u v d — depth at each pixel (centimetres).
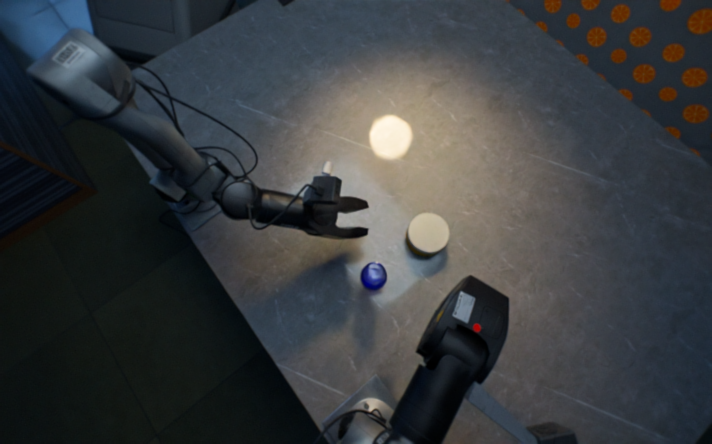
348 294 74.8
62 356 141.1
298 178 83.3
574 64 94.4
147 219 159.6
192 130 87.3
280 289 75.0
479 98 90.8
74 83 34.8
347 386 69.1
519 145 86.5
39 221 155.2
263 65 93.8
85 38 35.3
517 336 72.2
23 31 194.0
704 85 76.1
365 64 94.1
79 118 37.9
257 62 94.1
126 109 38.4
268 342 71.6
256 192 57.0
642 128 88.2
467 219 80.3
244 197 56.9
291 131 87.4
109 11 103.9
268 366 140.3
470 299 43.1
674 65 78.2
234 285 75.3
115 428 133.1
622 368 70.4
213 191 56.7
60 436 132.2
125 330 144.3
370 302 74.3
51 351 141.6
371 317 73.3
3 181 130.5
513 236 79.0
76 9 199.3
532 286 75.5
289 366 70.2
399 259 77.2
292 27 98.0
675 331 72.7
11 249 154.9
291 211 60.4
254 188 58.0
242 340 143.3
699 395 68.9
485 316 42.2
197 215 79.3
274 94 90.9
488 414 37.8
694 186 83.2
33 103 167.0
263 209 58.6
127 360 140.7
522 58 95.0
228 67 93.5
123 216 160.0
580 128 88.1
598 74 93.2
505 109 89.8
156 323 145.3
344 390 68.9
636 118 89.1
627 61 85.5
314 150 85.7
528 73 93.4
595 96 91.2
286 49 95.6
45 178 140.7
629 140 87.1
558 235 79.2
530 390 69.0
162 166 60.8
